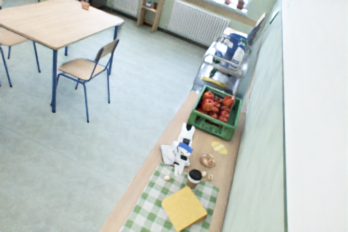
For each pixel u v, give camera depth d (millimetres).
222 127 1705
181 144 1261
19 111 2646
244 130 1843
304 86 946
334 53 799
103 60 3916
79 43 4129
